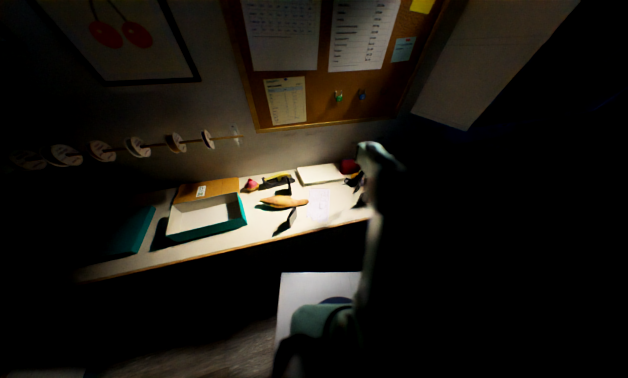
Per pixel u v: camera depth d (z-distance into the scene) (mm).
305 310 356
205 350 966
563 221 1631
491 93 548
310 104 667
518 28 462
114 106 523
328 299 477
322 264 1184
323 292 527
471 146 1132
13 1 345
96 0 360
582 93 771
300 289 534
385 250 184
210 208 721
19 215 744
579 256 1131
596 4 524
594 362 909
